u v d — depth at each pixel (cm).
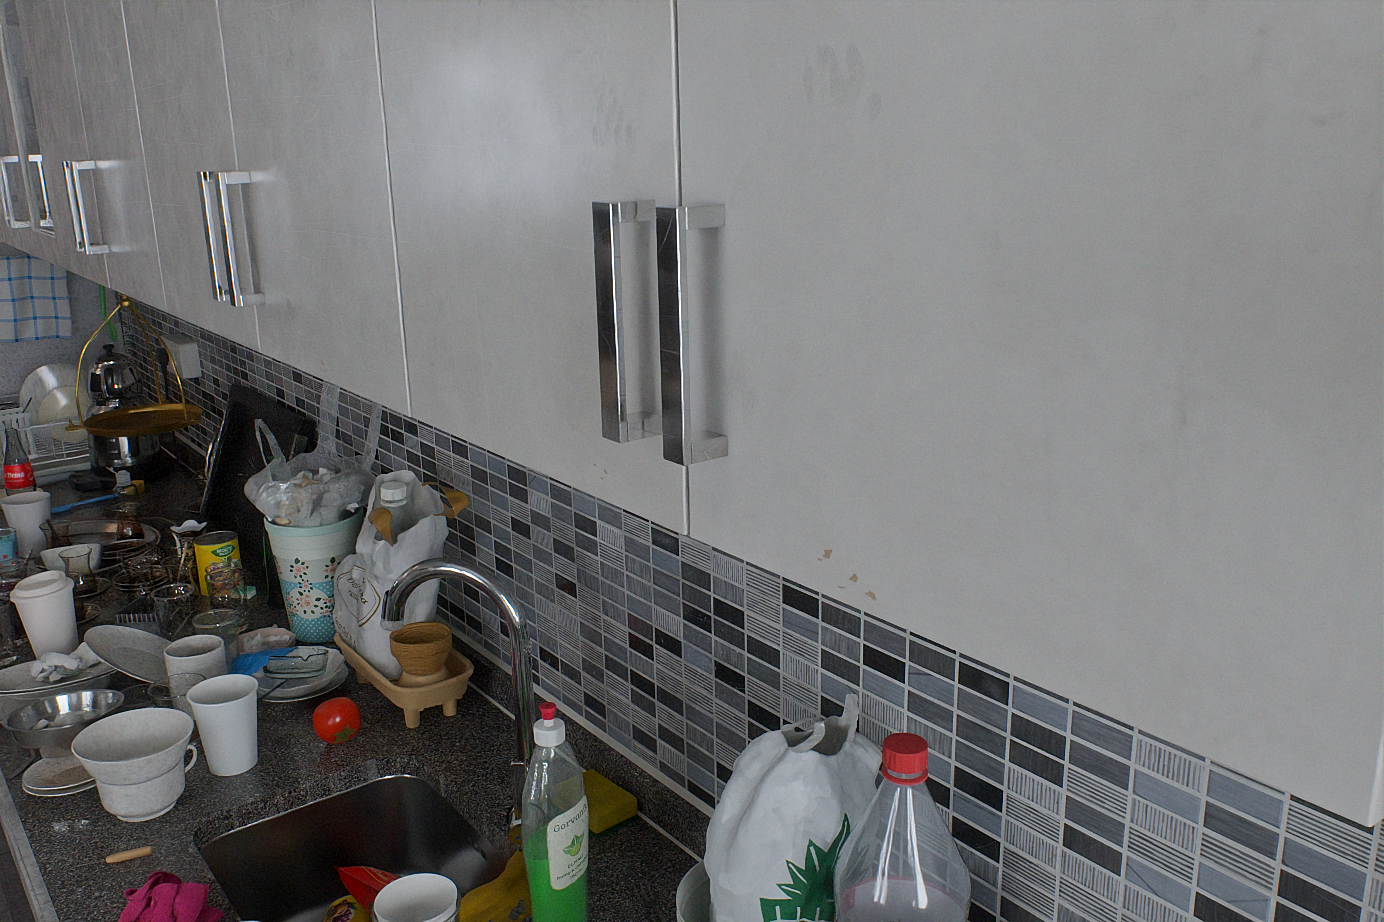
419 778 164.0
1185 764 86.0
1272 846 81.7
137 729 155.3
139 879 137.6
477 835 152.2
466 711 174.7
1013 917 102.6
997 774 101.0
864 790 105.8
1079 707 92.7
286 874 158.3
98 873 138.9
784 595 119.8
